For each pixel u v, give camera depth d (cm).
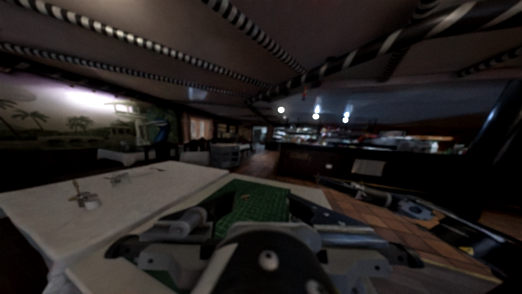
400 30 69.4
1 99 142.6
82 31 93.5
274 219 45.9
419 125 439.4
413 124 425.9
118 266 27.5
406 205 23.8
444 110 239.1
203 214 7.4
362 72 125.4
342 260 5.5
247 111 376.3
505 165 118.8
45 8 71.2
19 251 75.0
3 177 150.8
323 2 63.5
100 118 216.9
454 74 113.8
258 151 604.7
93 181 67.9
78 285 24.0
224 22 78.5
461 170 140.1
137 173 82.9
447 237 20.2
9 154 151.6
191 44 100.2
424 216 22.5
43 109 167.1
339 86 145.0
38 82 160.8
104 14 78.1
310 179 239.7
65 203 47.8
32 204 45.9
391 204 25.9
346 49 95.2
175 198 55.3
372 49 80.2
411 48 90.2
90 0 69.8
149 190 61.9
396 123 425.3
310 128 606.4
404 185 190.2
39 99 163.3
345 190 27.6
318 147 220.5
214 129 522.4
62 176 183.9
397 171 189.2
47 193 53.8
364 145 204.6
